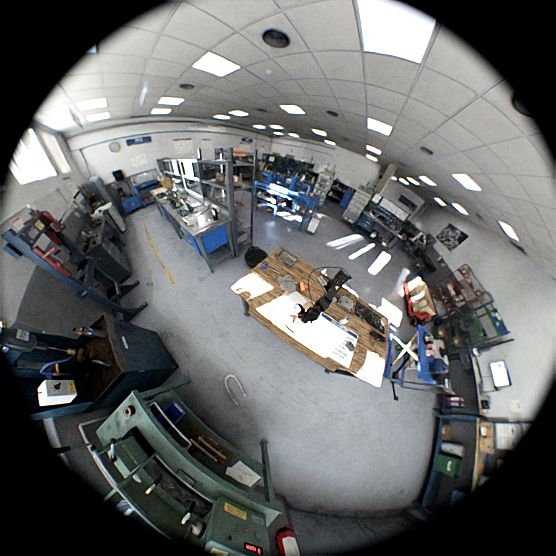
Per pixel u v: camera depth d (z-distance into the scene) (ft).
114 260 3.374
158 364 2.251
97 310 2.083
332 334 2.800
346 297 3.486
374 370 2.250
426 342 3.102
